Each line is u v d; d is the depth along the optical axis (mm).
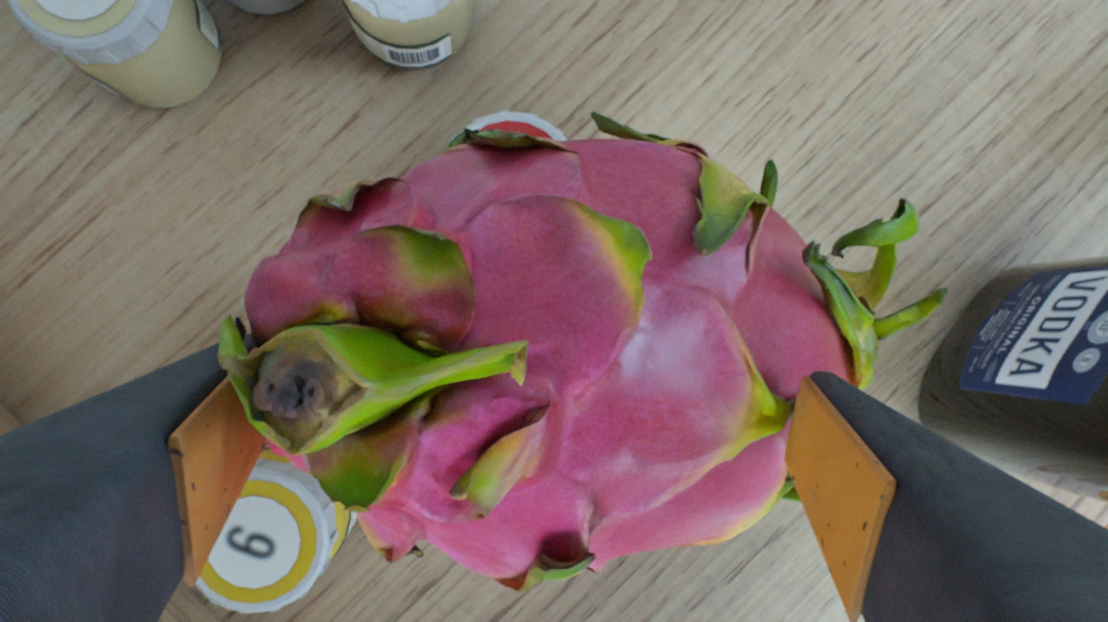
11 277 235
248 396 85
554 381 100
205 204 240
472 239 101
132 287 238
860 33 259
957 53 262
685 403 110
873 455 95
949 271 261
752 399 113
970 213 262
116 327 237
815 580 256
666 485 112
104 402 90
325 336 83
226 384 100
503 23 248
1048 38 265
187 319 239
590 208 102
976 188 262
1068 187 265
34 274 235
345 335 88
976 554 76
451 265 93
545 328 100
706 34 254
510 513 107
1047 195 264
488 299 99
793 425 120
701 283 112
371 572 243
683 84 253
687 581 252
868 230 152
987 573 74
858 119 258
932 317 260
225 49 241
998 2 263
